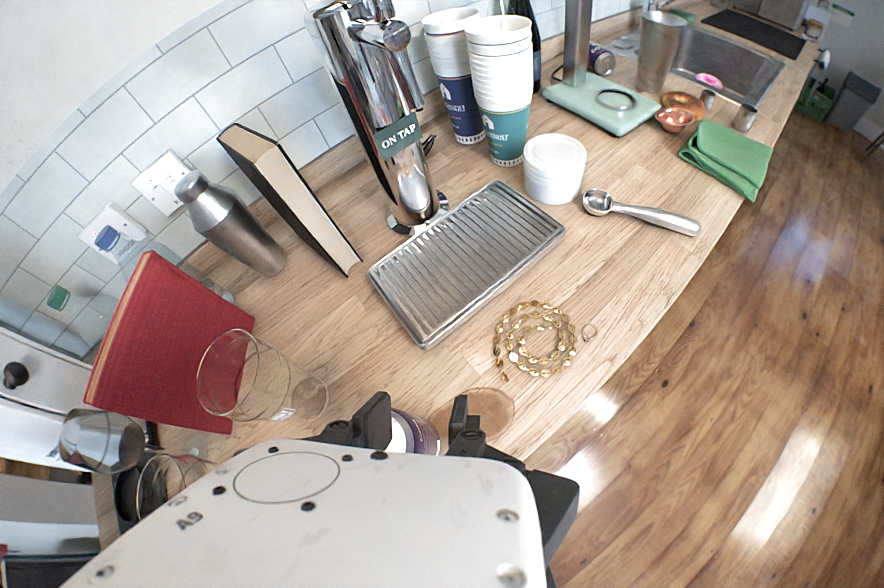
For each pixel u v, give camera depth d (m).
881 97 1.116
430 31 0.400
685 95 0.527
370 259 0.478
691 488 0.816
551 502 0.080
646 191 0.444
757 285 1.130
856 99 1.236
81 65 0.228
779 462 0.743
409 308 0.389
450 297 0.411
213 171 0.451
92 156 0.299
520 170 0.519
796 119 1.643
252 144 0.305
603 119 0.517
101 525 0.291
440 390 0.352
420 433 0.248
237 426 0.368
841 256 1.046
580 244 0.418
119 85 0.277
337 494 0.064
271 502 0.057
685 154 0.463
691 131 0.500
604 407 1.059
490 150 0.519
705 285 1.203
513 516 0.061
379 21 0.193
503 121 0.438
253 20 0.343
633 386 1.072
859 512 0.491
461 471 0.080
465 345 0.376
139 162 0.357
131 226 0.382
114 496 0.294
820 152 1.427
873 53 1.002
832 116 1.501
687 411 0.964
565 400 0.317
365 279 0.459
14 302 0.285
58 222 0.302
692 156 0.458
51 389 0.235
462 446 0.109
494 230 0.455
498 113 0.426
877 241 0.997
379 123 0.327
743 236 1.274
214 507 0.052
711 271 1.229
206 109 0.384
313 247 0.480
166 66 0.307
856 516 0.490
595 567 0.762
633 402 1.041
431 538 0.051
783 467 0.728
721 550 0.660
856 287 0.941
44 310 0.336
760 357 0.972
